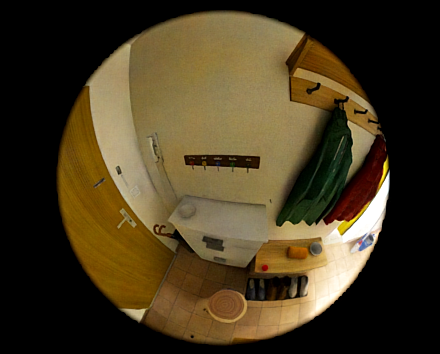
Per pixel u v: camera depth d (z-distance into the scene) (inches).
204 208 25.82
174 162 25.23
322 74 6.11
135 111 18.94
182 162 24.57
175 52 9.52
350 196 12.64
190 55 10.12
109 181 16.06
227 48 8.69
